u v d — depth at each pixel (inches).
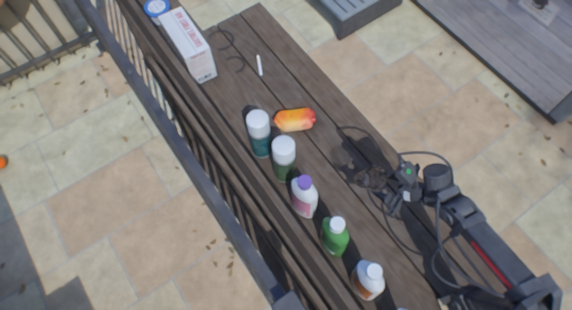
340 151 58.26
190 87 38.65
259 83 63.70
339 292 30.28
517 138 98.70
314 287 50.09
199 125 55.91
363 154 58.03
